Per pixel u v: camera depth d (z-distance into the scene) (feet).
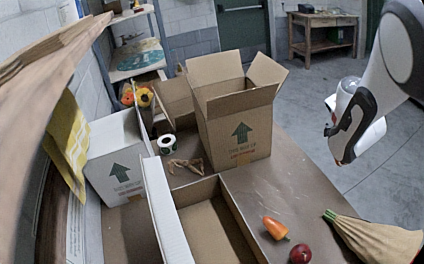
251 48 12.072
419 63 0.345
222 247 1.833
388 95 0.865
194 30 9.985
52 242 1.072
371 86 0.954
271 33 11.574
